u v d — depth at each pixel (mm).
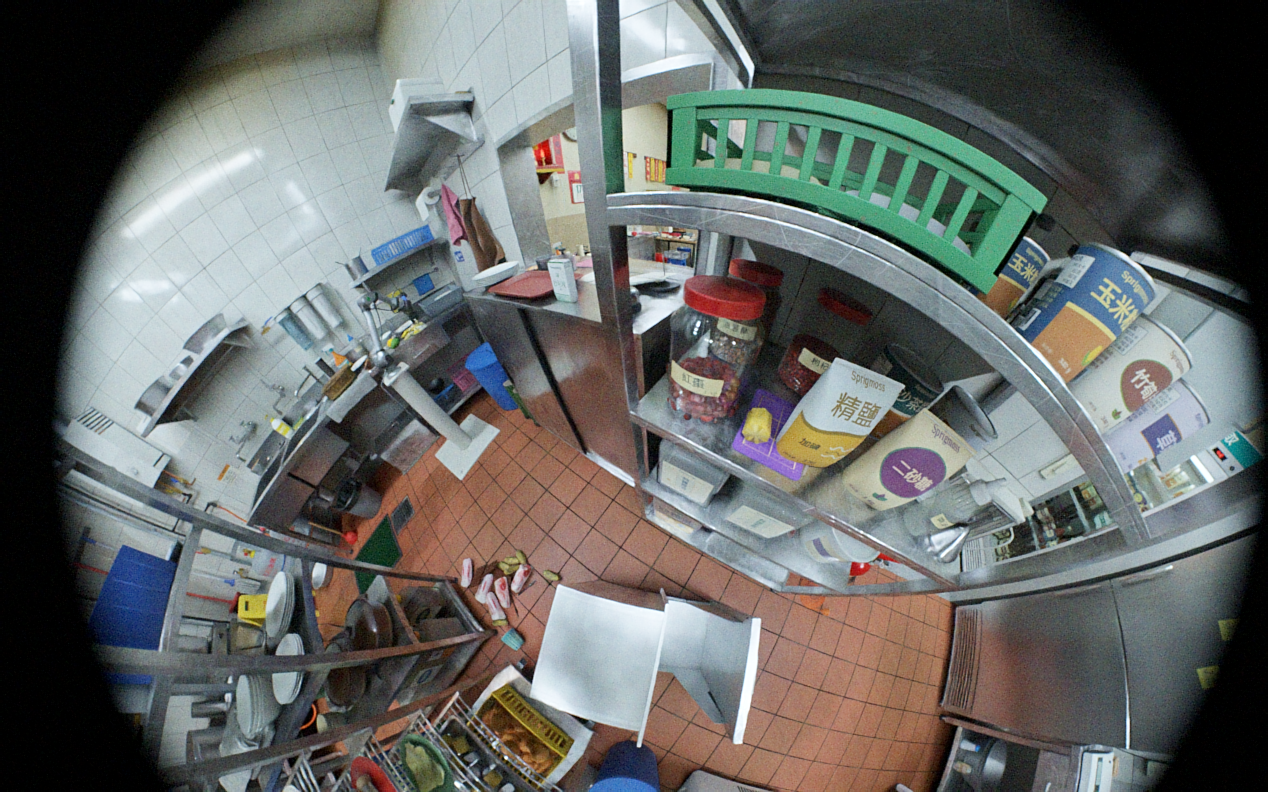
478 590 848
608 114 79
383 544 905
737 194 152
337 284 501
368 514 946
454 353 1635
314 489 544
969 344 68
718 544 1014
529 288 571
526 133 321
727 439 370
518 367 889
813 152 76
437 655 493
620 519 1194
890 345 301
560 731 455
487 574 919
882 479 243
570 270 414
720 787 319
